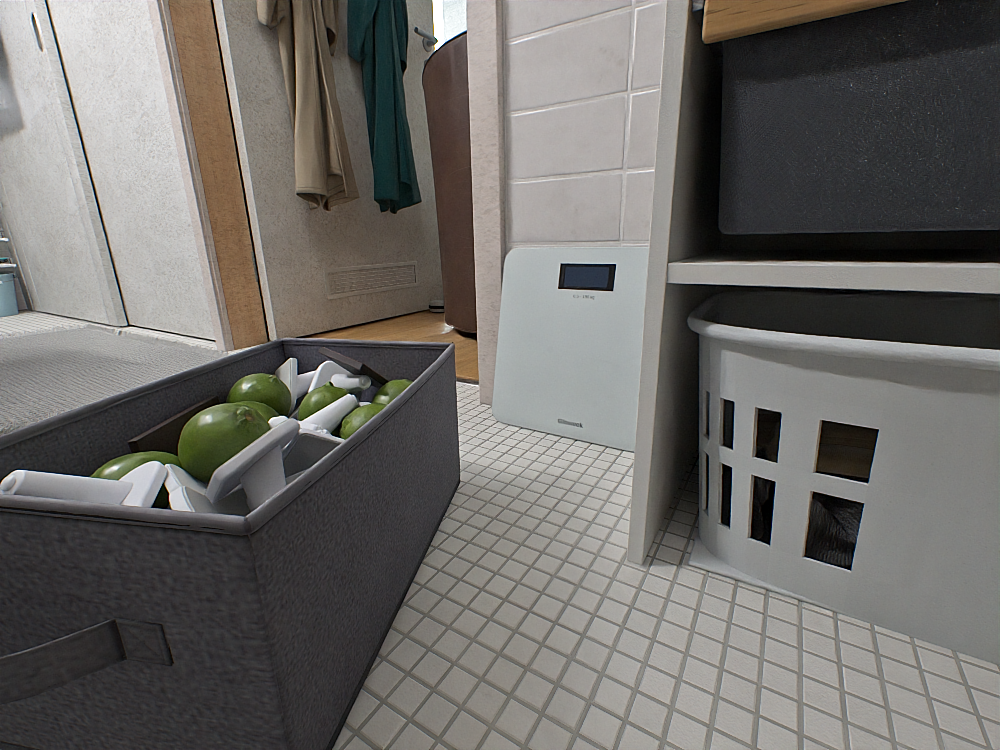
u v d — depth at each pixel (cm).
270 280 140.9
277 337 145.4
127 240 164.7
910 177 29.7
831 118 30.7
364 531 32.4
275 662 23.6
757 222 34.8
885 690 32.5
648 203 65.7
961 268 28.1
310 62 132.1
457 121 123.4
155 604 23.4
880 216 31.0
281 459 30.9
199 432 33.6
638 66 62.0
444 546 48.6
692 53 34.4
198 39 120.0
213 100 124.9
